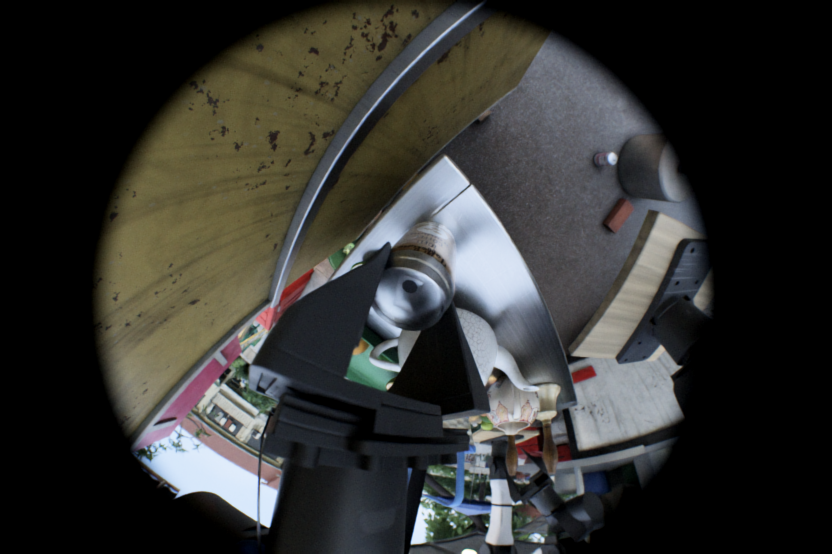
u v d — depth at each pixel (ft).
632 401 1.345
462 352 0.290
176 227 0.252
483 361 0.512
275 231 0.748
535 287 0.542
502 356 0.596
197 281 0.451
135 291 0.204
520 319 0.638
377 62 0.284
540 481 0.705
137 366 0.270
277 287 1.219
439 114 0.859
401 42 0.239
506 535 0.665
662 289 0.278
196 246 0.359
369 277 0.213
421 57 0.283
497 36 0.287
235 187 0.354
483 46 0.341
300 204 0.737
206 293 0.544
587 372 2.289
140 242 0.171
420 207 0.506
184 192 0.217
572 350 0.600
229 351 1.275
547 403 0.771
